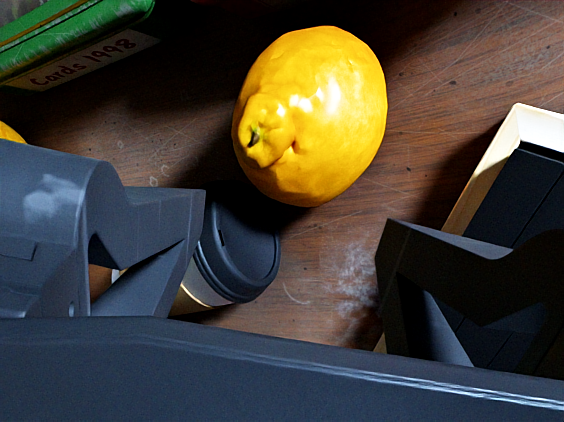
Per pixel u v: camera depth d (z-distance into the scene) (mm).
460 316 246
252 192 292
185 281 293
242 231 286
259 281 289
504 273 80
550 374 68
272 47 230
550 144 218
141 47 319
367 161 245
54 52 310
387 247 130
